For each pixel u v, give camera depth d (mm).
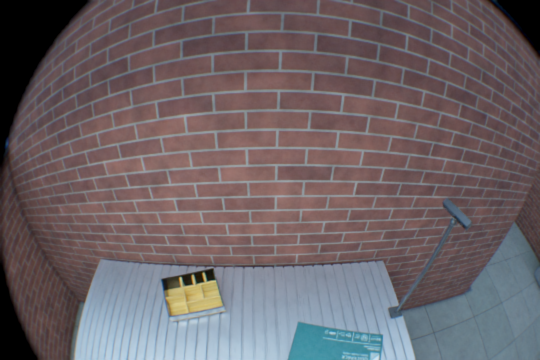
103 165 862
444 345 1664
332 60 723
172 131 833
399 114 865
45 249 1166
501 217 1352
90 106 669
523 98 730
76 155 791
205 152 910
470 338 1659
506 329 1606
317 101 823
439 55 681
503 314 1775
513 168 1061
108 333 807
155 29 550
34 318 762
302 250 1310
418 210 1206
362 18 610
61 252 1198
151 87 701
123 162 876
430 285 1775
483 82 729
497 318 1757
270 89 781
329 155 970
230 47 662
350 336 755
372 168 1023
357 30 644
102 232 1113
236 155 934
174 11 520
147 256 1259
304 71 747
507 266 2328
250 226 1172
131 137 812
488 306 1909
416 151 978
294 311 1051
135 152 858
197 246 1231
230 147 910
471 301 2000
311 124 880
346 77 767
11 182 650
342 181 1055
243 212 1116
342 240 1290
